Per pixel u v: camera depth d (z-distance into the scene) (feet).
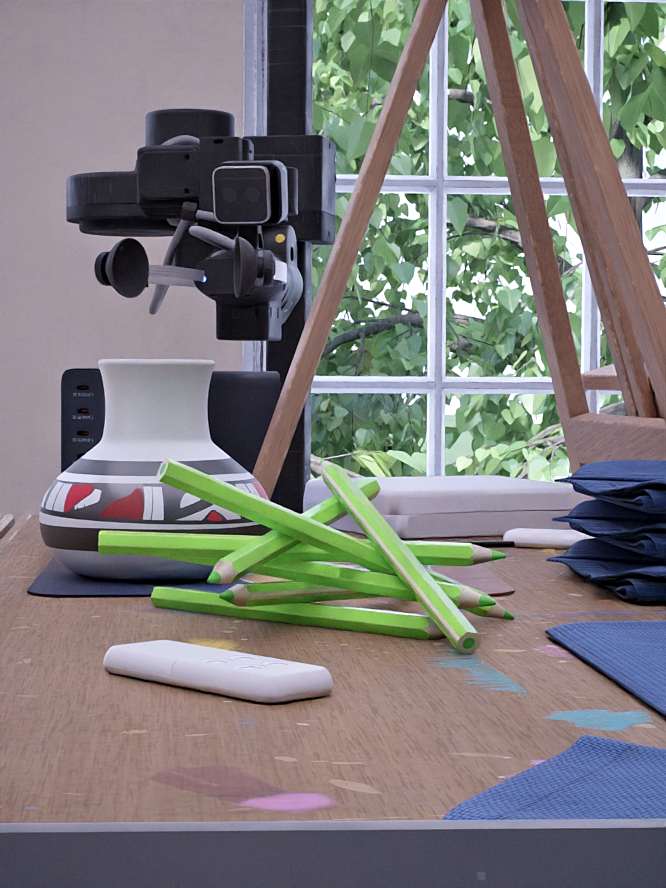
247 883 0.969
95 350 7.836
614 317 4.211
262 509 2.612
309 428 6.014
